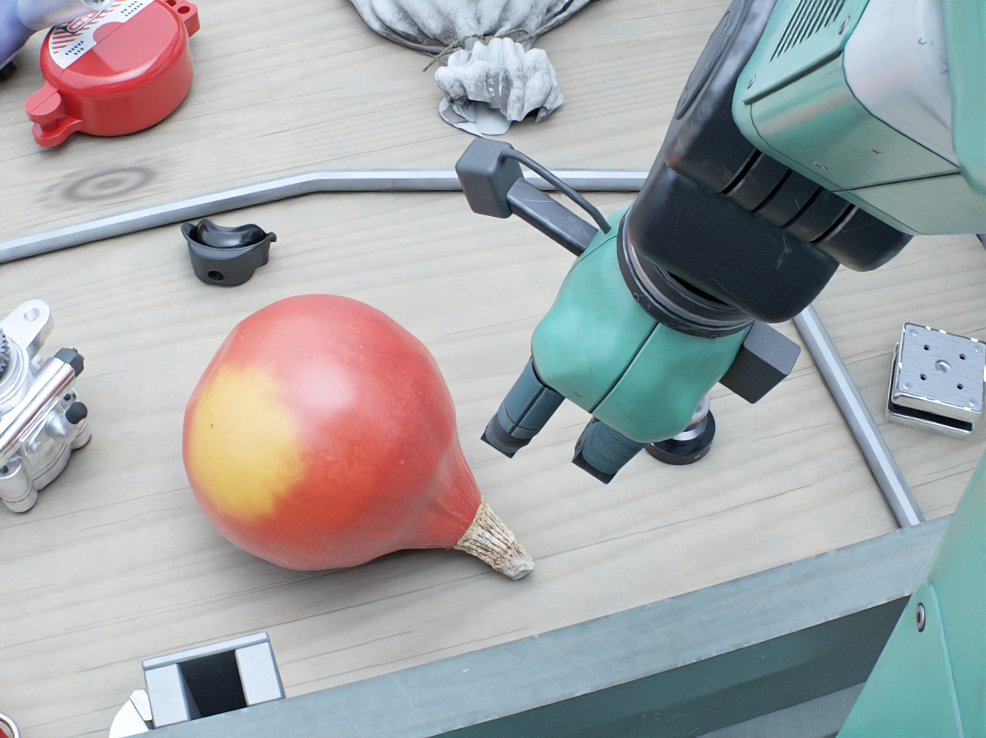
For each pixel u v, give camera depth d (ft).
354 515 2.316
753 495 2.757
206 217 3.157
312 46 3.522
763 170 1.211
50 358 2.595
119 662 2.496
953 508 2.749
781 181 1.219
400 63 3.488
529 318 3.007
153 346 2.933
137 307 2.995
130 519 2.679
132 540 2.652
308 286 3.042
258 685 1.428
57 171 3.238
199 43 3.524
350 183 3.179
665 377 1.579
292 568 2.452
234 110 3.372
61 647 2.508
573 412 2.864
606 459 1.796
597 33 3.582
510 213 1.661
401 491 2.356
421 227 3.154
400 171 3.186
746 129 1.067
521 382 1.745
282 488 2.272
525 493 2.746
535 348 1.666
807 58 0.862
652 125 3.378
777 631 1.483
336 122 3.353
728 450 2.820
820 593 1.512
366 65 3.481
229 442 2.287
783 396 2.904
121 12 3.299
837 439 2.843
